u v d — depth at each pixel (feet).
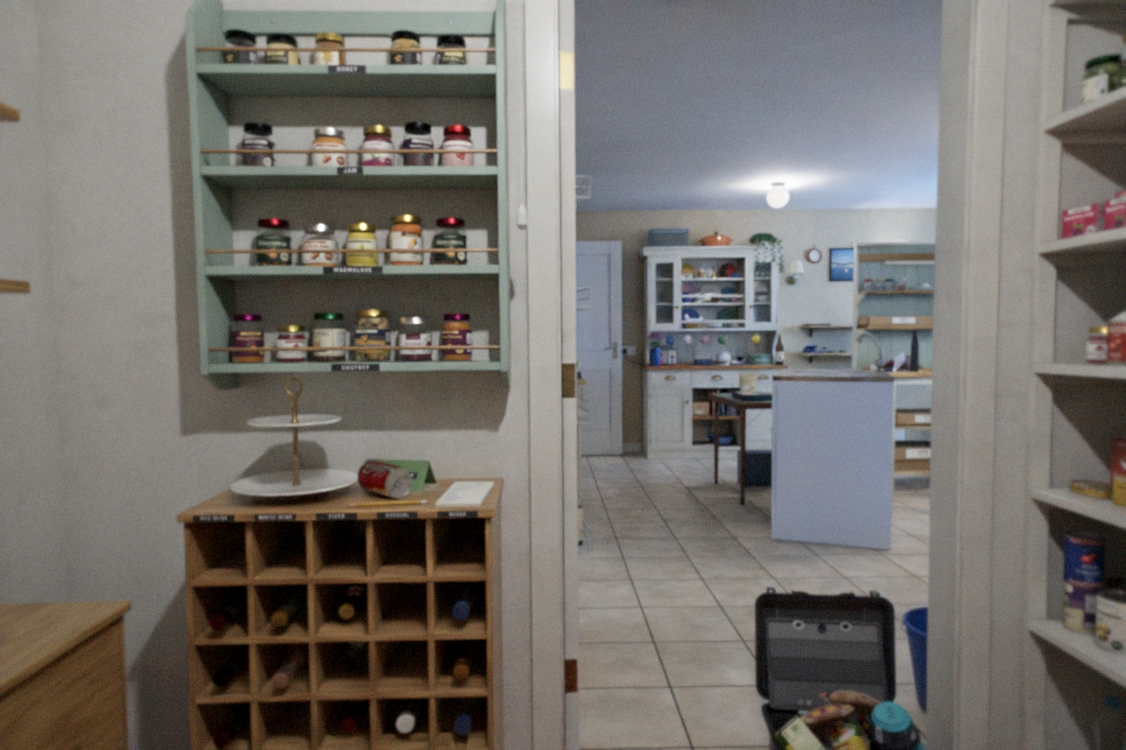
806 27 9.120
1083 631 5.345
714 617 9.286
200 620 4.672
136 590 5.546
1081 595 5.340
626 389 22.403
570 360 5.931
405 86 5.135
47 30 5.293
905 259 18.046
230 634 4.650
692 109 12.324
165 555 5.534
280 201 5.394
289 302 5.439
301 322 5.450
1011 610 5.686
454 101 5.376
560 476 5.550
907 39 9.545
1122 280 5.550
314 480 5.159
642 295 22.241
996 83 5.392
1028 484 5.587
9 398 4.959
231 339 5.196
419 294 5.454
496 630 4.953
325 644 4.822
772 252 21.265
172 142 5.355
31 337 5.173
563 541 6.018
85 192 5.364
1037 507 5.565
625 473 19.061
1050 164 5.412
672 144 14.547
